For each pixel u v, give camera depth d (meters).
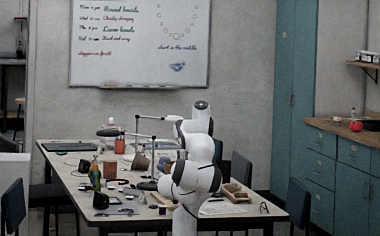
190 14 8.086
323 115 7.407
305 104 7.529
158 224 4.380
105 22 7.894
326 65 7.408
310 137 7.231
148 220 4.367
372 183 6.187
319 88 7.395
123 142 6.135
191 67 8.094
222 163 5.278
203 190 3.888
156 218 4.394
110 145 6.261
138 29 7.968
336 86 7.433
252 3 8.244
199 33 8.109
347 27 7.452
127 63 7.947
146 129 8.009
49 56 7.787
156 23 8.008
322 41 7.397
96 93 7.893
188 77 8.088
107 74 7.903
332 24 7.418
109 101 7.923
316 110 7.391
